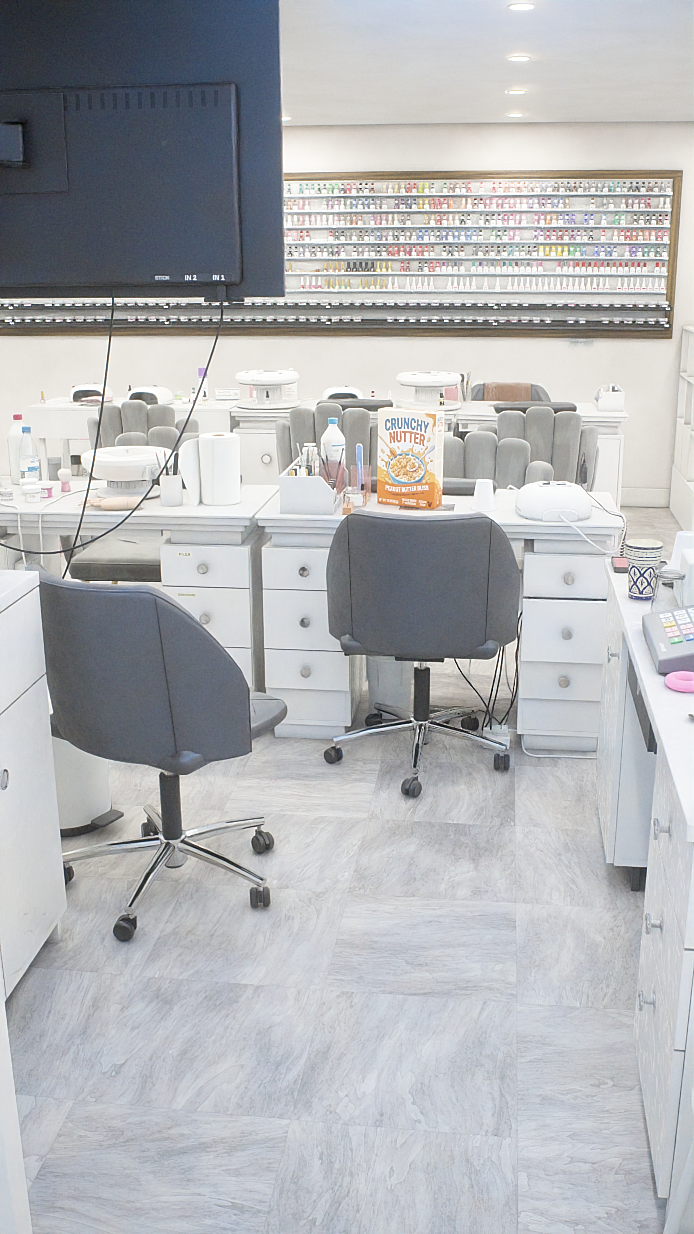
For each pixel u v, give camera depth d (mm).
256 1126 2165
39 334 7618
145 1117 2188
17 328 7624
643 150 6874
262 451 6246
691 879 1709
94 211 2779
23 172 2766
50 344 7651
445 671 4546
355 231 7176
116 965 2665
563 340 7248
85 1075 2301
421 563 3285
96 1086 2270
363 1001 2535
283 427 5629
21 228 2812
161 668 2557
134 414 5681
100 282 2828
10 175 2772
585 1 3580
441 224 7130
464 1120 2179
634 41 4252
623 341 7205
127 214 2772
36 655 2508
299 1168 2063
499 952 2712
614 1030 2432
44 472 6508
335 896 2954
